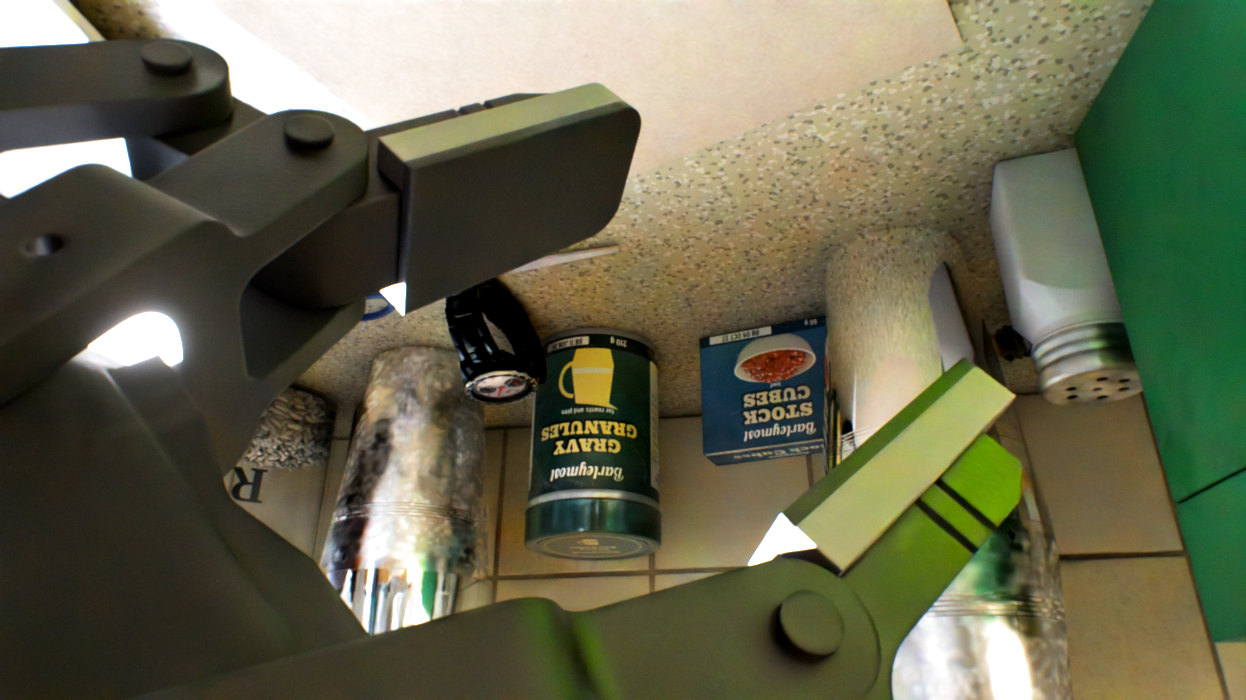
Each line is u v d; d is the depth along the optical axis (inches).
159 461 2.38
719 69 11.70
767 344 18.83
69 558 2.13
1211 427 9.81
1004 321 18.87
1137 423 21.74
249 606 2.16
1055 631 12.35
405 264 3.96
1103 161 12.16
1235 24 9.13
